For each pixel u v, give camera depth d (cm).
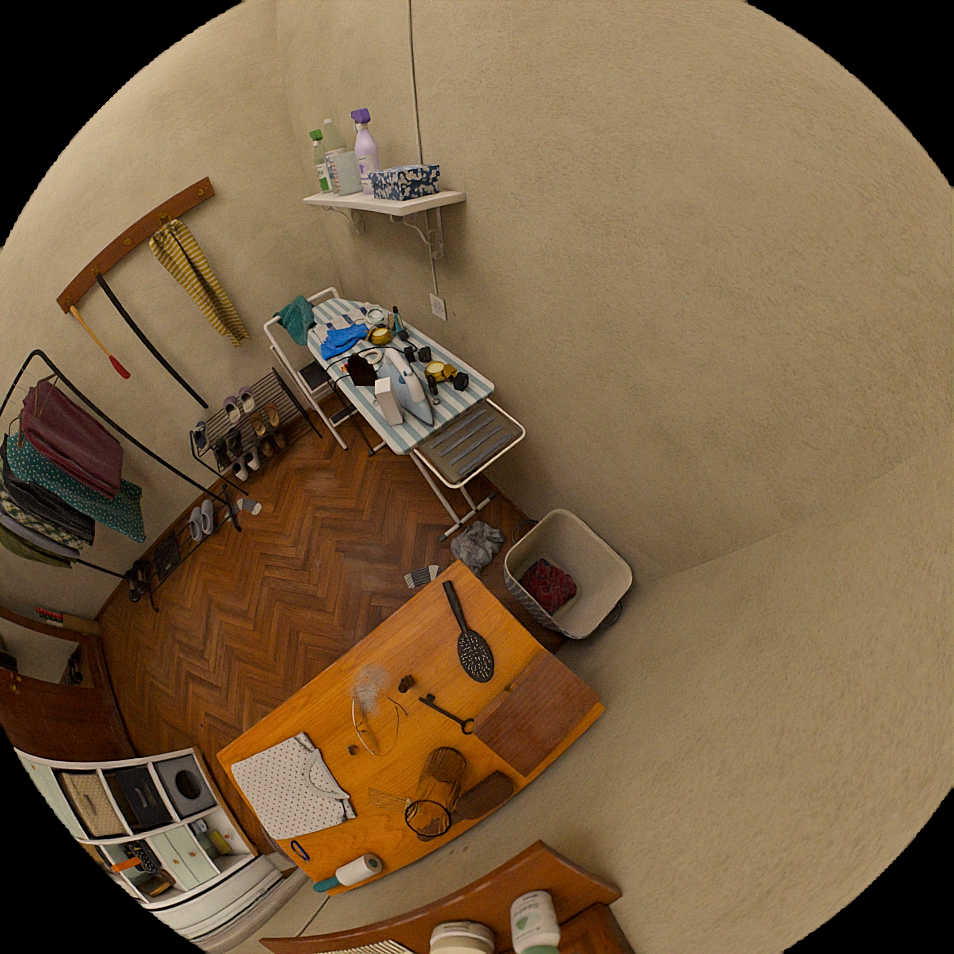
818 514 36.4
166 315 83.8
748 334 32.6
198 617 127.9
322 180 63.7
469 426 84.5
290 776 38.4
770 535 48.5
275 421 155.3
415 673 52.4
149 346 81.8
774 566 40.6
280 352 126.3
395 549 154.4
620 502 87.1
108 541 107.6
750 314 30.5
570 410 78.7
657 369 50.1
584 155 29.8
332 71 29.7
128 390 86.2
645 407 58.3
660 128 19.6
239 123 42.1
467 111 32.4
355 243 102.0
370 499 167.5
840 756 8.7
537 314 64.0
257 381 151.6
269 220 92.4
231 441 149.7
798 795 9.3
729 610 44.6
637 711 43.4
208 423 140.3
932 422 13.0
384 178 44.4
